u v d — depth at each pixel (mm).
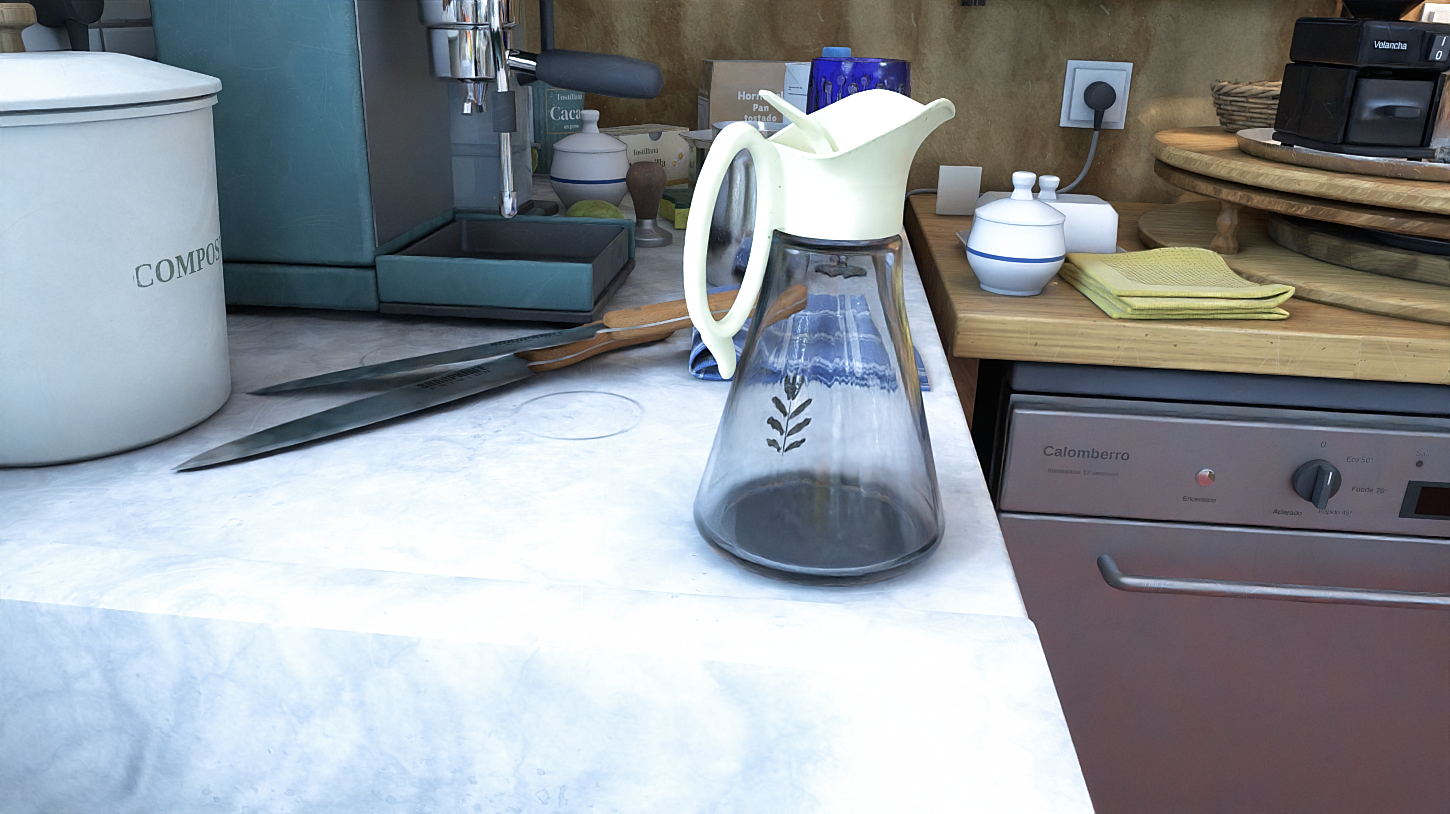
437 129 820
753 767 358
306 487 489
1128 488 957
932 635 359
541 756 365
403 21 740
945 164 1482
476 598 374
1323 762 1047
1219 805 1078
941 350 714
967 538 458
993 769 295
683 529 460
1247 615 995
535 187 1301
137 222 488
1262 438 927
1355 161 939
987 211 941
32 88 442
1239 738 1046
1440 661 993
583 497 487
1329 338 867
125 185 478
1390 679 1005
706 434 562
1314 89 1033
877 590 415
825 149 397
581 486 498
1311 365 876
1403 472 925
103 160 466
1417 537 953
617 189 1133
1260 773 1059
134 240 489
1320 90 1023
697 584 416
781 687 346
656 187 980
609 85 732
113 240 481
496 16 668
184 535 442
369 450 531
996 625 366
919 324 770
